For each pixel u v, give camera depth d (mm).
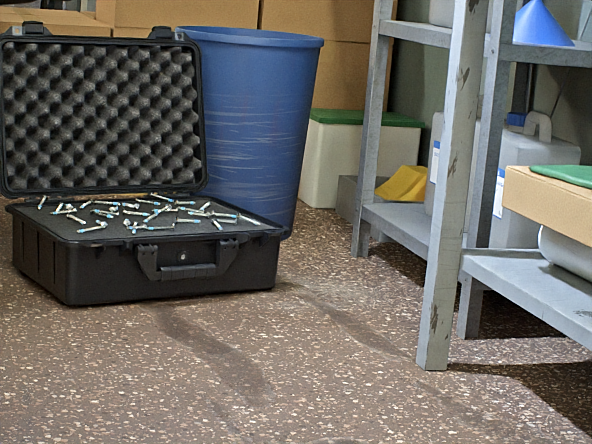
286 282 2348
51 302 2073
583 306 1601
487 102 1996
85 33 3055
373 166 2573
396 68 3406
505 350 2028
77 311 2035
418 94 3252
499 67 1986
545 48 1989
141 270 2094
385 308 2225
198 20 3136
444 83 3089
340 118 3057
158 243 2099
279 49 2532
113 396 1658
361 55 3296
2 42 2261
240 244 2178
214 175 2601
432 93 3162
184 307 2118
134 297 2100
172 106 2495
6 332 1887
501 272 1754
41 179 2313
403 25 2363
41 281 2129
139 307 2093
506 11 1966
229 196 2606
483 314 2240
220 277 2191
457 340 2063
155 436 1532
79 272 2026
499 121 2009
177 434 1545
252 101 2549
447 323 1876
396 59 3407
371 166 2571
